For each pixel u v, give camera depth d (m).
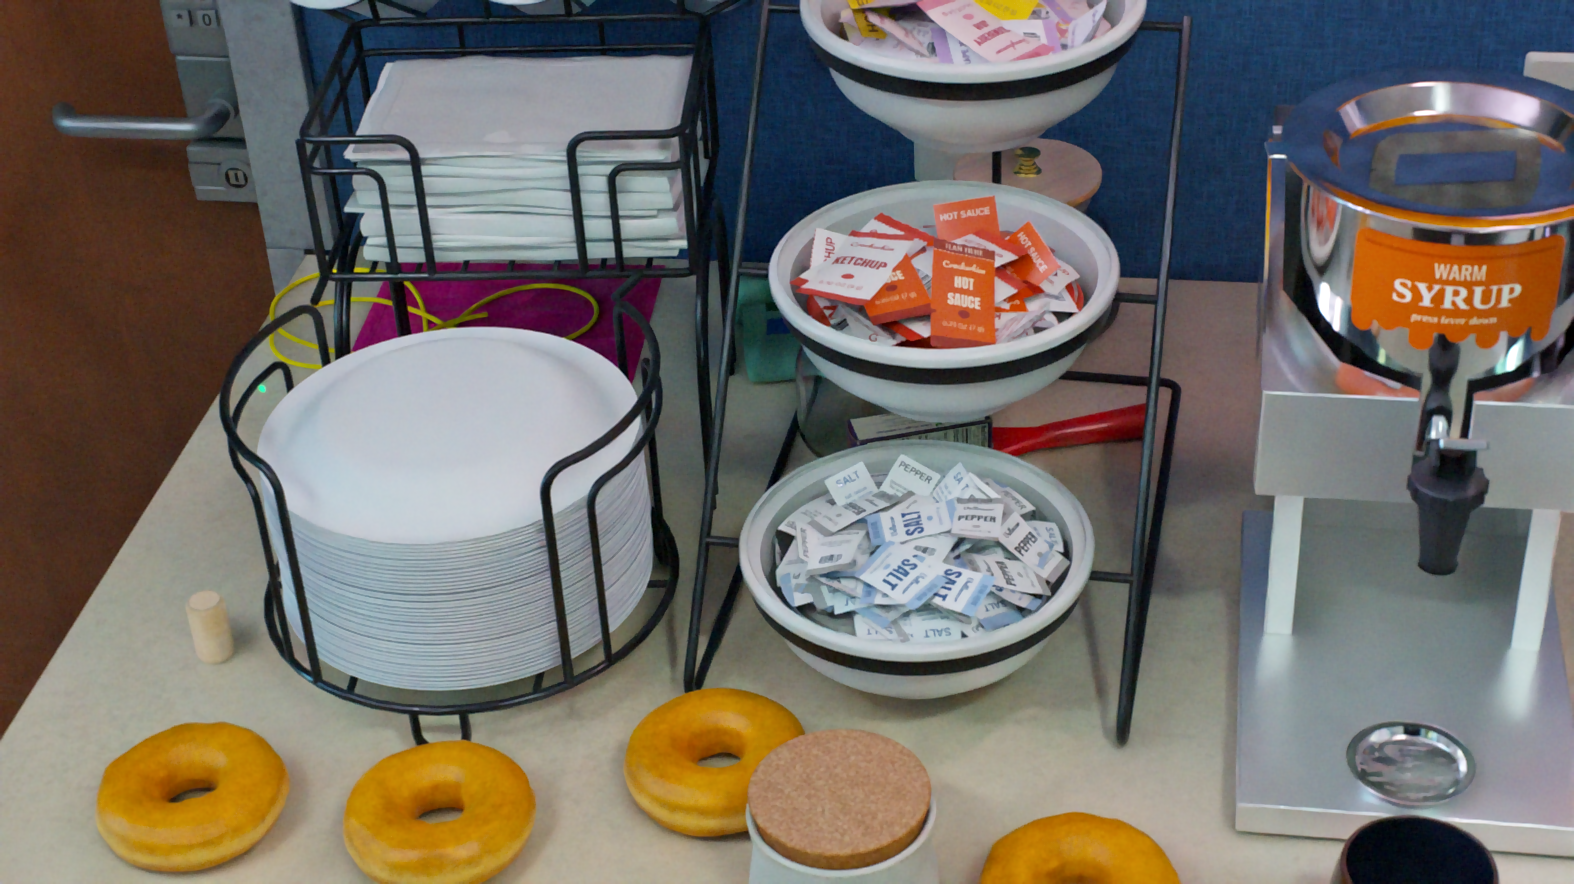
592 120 1.467
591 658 1.445
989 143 1.399
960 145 1.414
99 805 1.318
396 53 1.573
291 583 1.390
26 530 2.302
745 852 1.305
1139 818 1.312
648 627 1.409
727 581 1.499
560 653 1.361
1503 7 1.612
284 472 1.371
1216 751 1.352
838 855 1.190
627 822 1.329
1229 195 1.724
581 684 1.426
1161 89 1.685
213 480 1.615
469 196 1.465
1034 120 1.371
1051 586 1.399
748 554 1.373
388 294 1.799
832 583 1.320
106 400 2.196
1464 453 1.172
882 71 1.348
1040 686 1.405
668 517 1.557
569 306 1.773
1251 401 1.632
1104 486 1.561
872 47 1.392
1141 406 1.594
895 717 1.389
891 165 1.753
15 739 1.410
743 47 1.718
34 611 2.361
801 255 1.425
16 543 2.314
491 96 1.496
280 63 1.769
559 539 1.339
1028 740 1.367
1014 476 1.425
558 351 1.462
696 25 1.715
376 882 1.288
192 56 1.949
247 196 2.002
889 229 1.414
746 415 1.647
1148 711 1.382
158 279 2.109
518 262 1.830
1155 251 1.759
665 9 1.711
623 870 1.299
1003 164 1.668
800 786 1.229
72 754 1.397
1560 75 1.627
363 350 1.471
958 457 1.443
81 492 2.264
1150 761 1.348
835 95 1.728
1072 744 1.363
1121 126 1.706
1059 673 1.413
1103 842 1.250
